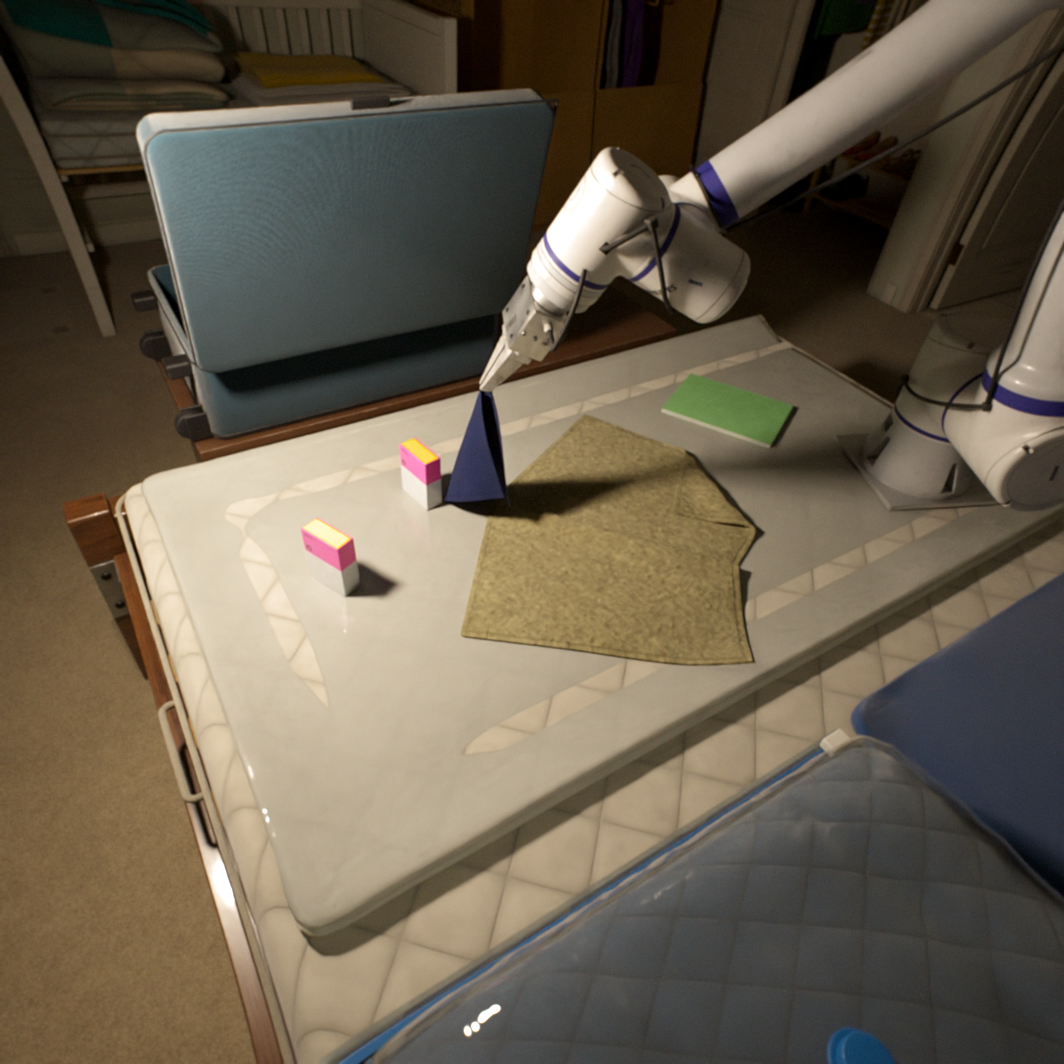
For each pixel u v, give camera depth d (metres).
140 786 1.386
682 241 0.848
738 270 0.881
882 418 1.530
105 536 1.302
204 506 1.199
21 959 1.177
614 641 1.035
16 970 1.168
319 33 3.100
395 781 0.867
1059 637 1.098
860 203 3.832
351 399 1.517
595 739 0.925
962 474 1.296
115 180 3.037
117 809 1.351
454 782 0.870
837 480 1.361
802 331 2.969
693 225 0.857
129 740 1.455
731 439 1.440
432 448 1.357
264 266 1.158
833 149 0.909
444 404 1.640
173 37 2.303
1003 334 1.186
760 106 3.460
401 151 1.122
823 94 0.886
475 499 1.165
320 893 0.769
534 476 1.304
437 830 0.827
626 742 0.924
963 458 1.170
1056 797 0.902
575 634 1.040
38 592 1.718
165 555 1.113
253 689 0.948
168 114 0.966
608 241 0.836
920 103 3.574
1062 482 1.064
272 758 0.879
